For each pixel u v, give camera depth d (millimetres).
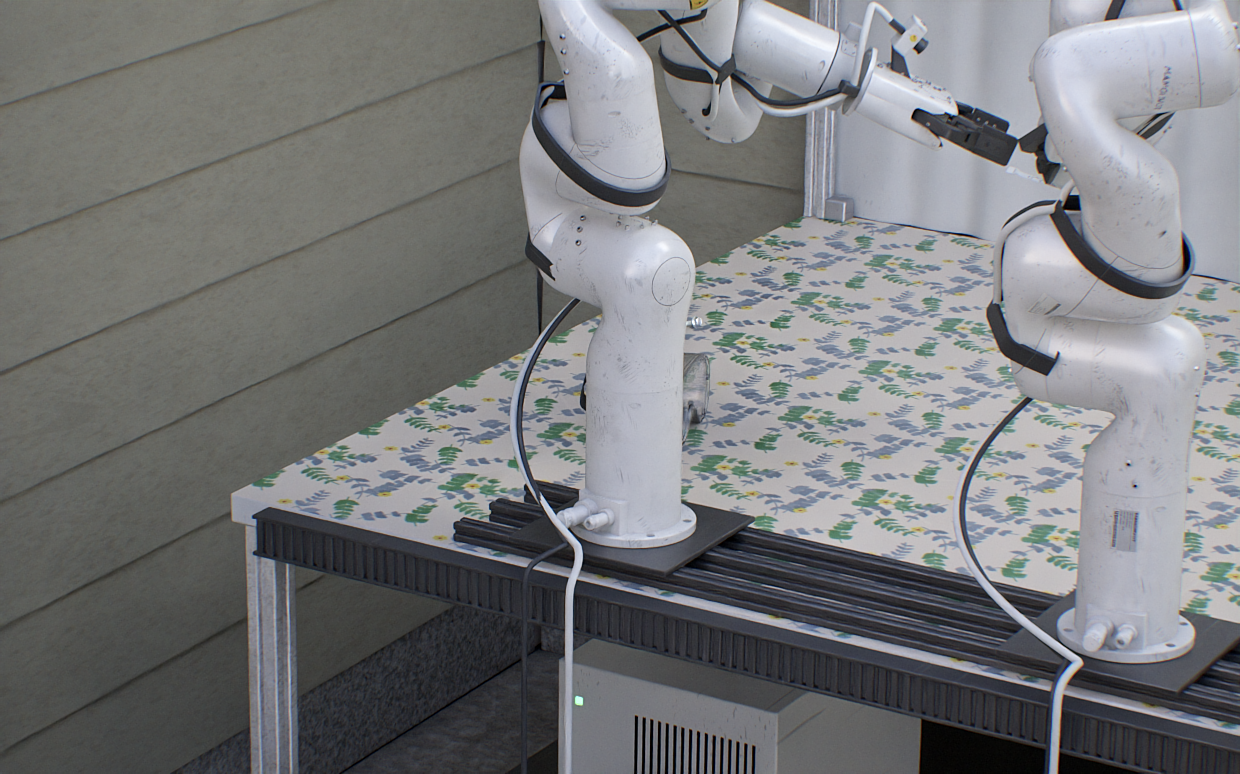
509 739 4943
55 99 4064
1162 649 3270
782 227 4688
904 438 3914
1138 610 3264
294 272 4538
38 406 4130
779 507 3709
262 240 4456
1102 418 3985
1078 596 3301
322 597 4726
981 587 3454
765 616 3429
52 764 4274
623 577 3509
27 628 4189
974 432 3936
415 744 4924
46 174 4066
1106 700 3250
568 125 3446
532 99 4965
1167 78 3038
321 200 4556
